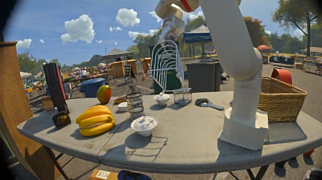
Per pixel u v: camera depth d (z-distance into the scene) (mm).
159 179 905
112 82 6451
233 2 171
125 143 369
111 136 413
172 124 465
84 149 334
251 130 268
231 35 188
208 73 1719
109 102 798
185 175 922
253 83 262
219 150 300
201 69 1782
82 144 359
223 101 629
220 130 388
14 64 514
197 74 1864
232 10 174
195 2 337
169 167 281
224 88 3311
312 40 28922
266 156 241
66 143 357
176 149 329
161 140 375
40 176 617
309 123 287
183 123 464
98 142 374
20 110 572
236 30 180
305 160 656
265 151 253
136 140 383
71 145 348
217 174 876
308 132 250
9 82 478
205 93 794
